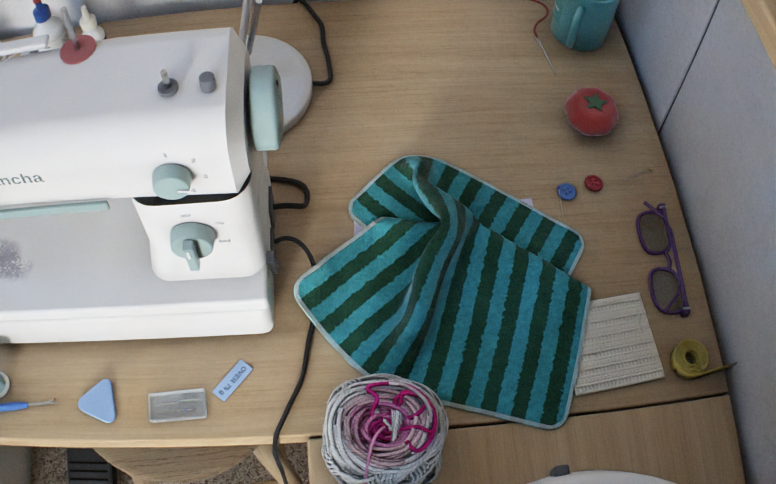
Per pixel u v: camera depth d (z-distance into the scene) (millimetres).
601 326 787
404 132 903
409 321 763
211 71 561
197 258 635
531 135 907
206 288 703
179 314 715
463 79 946
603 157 896
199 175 571
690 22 823
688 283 818
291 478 1242
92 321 712
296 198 856
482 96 934
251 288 705
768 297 704
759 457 715
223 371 758
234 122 553
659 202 868
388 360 758
